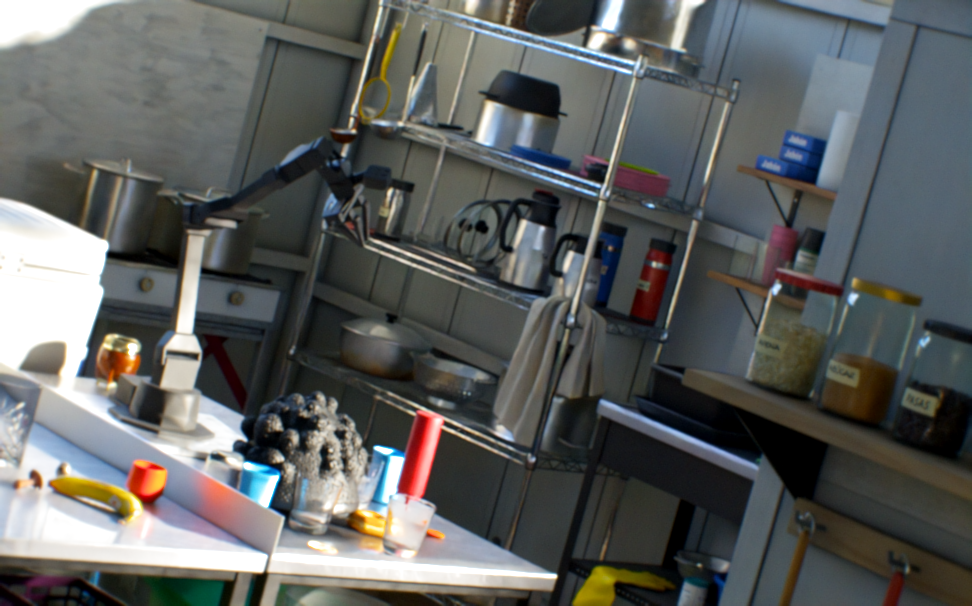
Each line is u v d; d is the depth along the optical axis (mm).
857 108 7309
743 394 3149
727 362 7642
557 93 7935
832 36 7496
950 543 3165
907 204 3280
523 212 8384
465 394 7895
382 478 4945
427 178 8761
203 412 5412
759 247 7539
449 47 8760
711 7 7519
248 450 4621
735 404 3157
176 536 4228
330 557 4376
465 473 8435
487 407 8193
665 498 7760
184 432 5008
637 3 7435
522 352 7509
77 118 8272
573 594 8005
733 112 7749
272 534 4281
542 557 8120
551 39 7625
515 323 8346
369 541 4593
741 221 7670
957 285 3206
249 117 8788
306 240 9083
